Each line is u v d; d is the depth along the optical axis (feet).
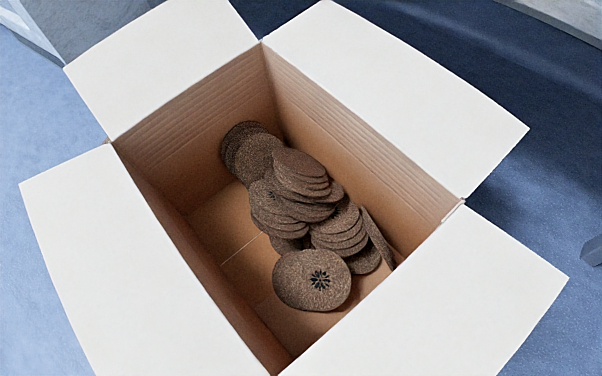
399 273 0.916
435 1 2.304
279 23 2.525
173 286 0.925
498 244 0.884
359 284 1.616
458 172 1.027
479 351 0.740
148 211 1.053
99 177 1.099
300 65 1.287
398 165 1.165
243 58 1.380
